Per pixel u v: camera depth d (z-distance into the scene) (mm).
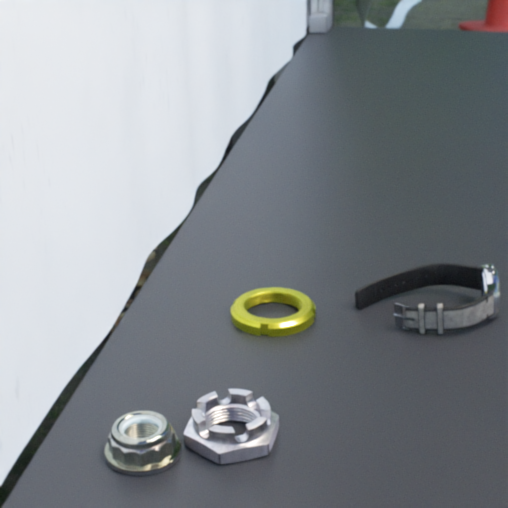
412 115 1050
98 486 480
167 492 476
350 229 767
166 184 747
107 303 619
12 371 491
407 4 5657
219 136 911
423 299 656
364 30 1467
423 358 586
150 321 636
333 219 786
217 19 877
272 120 1040
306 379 568
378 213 796
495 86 1159
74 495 474
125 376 575
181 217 787
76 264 566
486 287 617
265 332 616
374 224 776
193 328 626
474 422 524
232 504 466
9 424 490
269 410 508
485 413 532
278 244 743
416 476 483
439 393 551
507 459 493
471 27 4920
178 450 501
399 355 590
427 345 600
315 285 679
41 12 489
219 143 913
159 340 613
